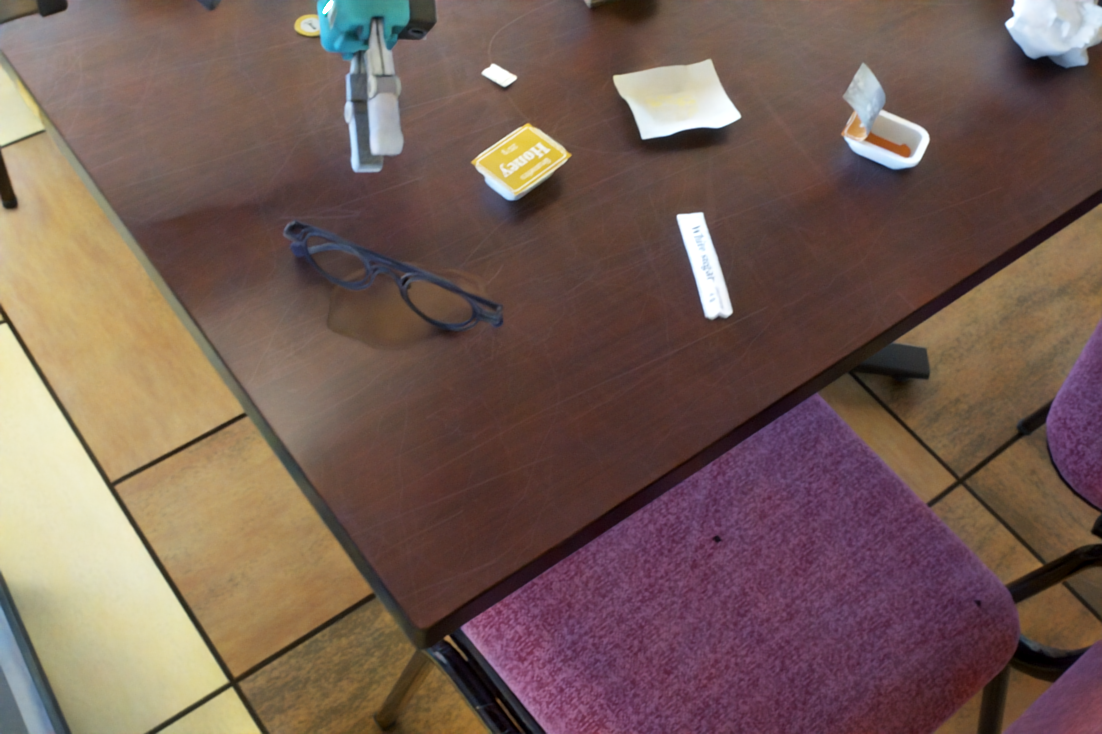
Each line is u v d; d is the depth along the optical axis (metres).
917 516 1.013
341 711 1.341
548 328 0.732
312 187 0.778
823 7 0.941
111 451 1.498
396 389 0.696
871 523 0.997
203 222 0.752
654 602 0.935
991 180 0.847
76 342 1.585
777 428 1.042
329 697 1.349
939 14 0.951
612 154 0.823
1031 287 1.816
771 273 0.776
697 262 0.769
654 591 0.940
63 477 1.471
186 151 0.785
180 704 1.327
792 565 0.965
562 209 0.789
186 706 1.326
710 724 0.885
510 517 0.656
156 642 1.364
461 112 0.832
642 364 0.724
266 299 0.723
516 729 0.948
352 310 0.725
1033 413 1.631
